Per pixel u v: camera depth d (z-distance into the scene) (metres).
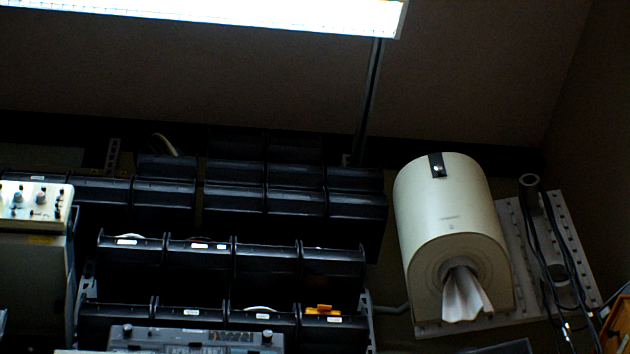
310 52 2.670
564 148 2.735
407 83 2.756
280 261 2.057
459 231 1.976
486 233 1.981
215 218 2.209
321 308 2.003
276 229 2.242
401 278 2.502
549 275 2.041
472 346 2.345
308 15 2.091
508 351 1.586
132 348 1.708
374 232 2.262
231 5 2.080
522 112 2.846
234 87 2.740
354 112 2.819
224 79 2.719
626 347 1.815
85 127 2.739
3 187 1.932
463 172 2.131
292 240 2.270
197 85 2.729
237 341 1.836
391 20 2.118
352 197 2.242
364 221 2.236
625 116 2.340
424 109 2.822
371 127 2.860
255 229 2.239
